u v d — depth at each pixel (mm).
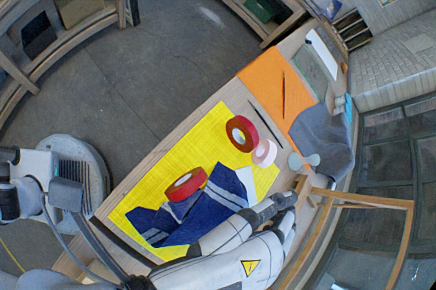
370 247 285
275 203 171
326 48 868
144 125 1097
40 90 715
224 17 1647
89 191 659
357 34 1005
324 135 531
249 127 302
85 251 198
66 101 842
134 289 71
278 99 480
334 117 594
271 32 1638
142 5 1213
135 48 1138
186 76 1299
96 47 982
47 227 599
